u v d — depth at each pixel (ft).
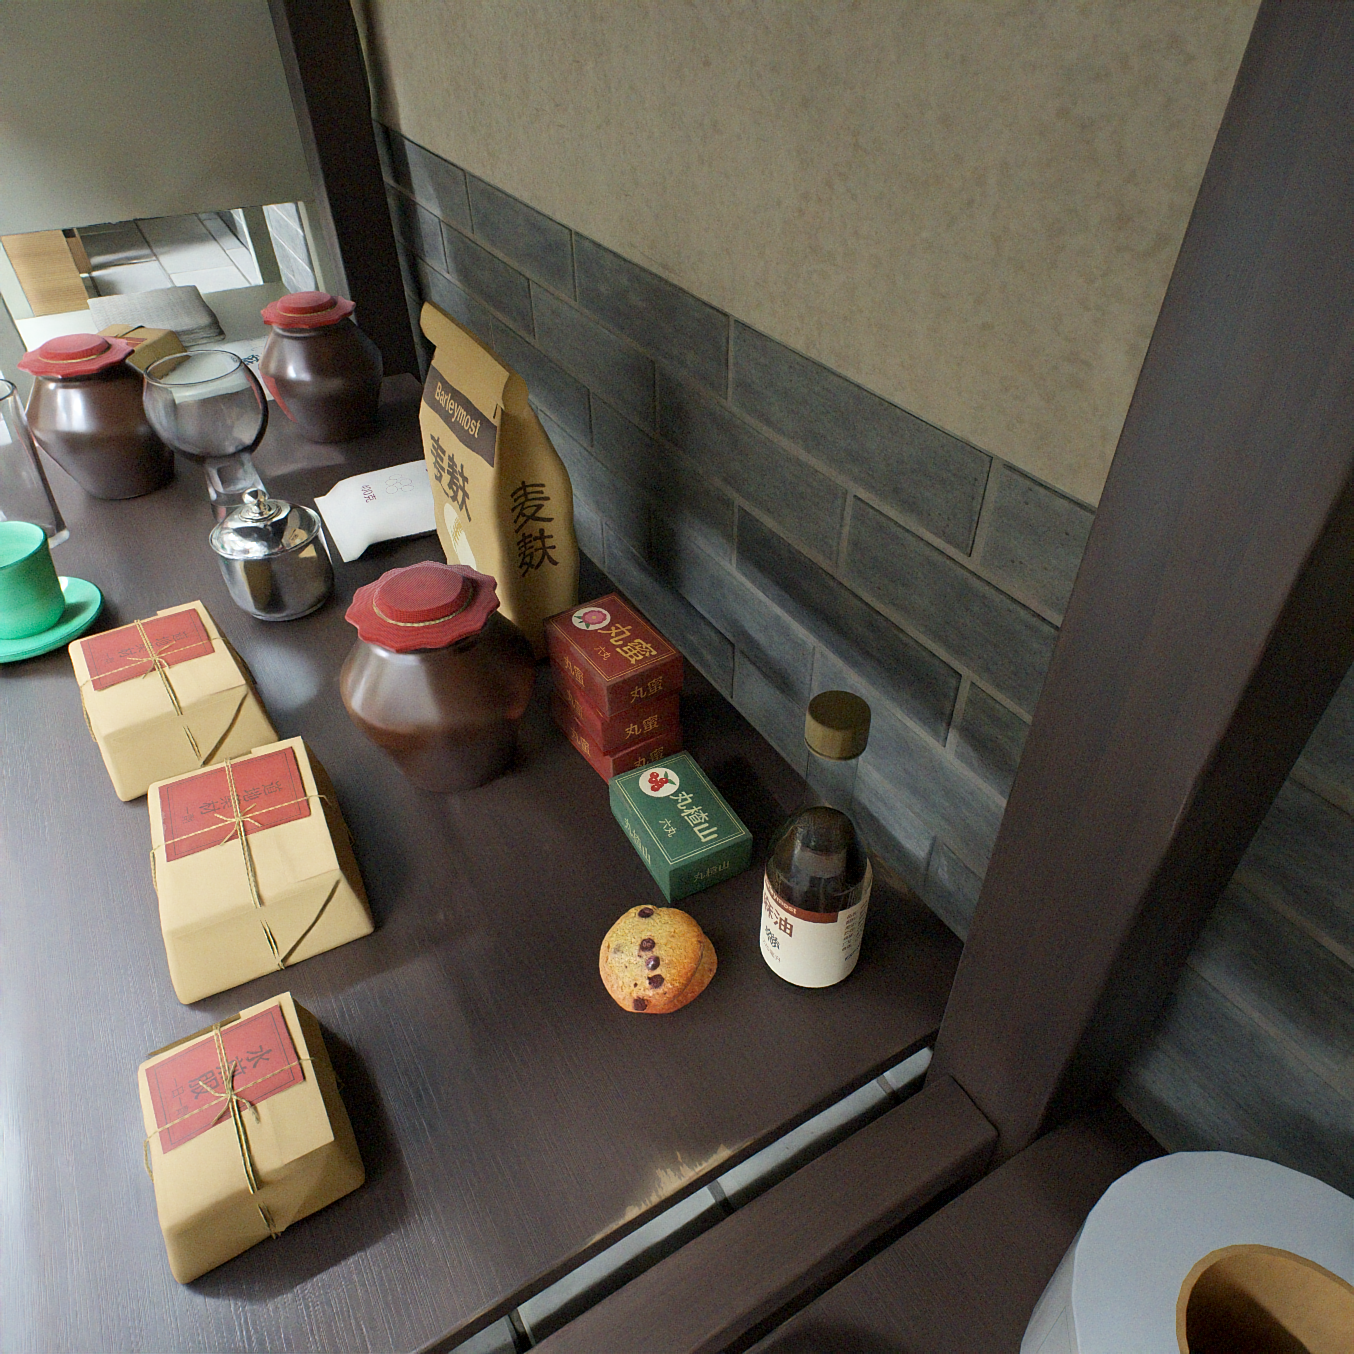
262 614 2.747
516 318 3.315
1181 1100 1.764
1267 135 0.836
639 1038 1.794
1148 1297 1.183
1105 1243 1.227
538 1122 1.678
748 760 2.356
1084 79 1.288
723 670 2.812
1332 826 1.334
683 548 2.776
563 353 3.067
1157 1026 1.751
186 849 1.914
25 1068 1.776
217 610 2.873
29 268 6.542
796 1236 1.600
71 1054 1.794
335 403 3.569
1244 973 1.546
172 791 2.037
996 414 1.595
